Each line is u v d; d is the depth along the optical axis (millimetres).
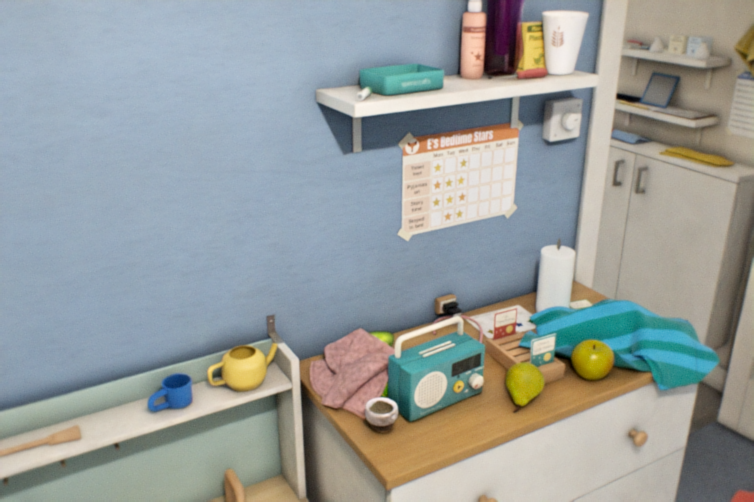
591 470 1430
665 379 1417
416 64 1342
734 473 2291
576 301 1694
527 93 1351
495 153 1556
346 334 1524
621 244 2823
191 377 1343
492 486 1287
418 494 1195
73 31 1070
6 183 1095
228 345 1388
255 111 1254
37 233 1142
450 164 1505
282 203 1342
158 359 1324
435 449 1206
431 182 1497
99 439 1199
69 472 1284
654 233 2671
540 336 1517
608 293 2937
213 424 1403
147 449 1348
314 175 1355
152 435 1343
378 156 1412
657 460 1548
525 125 1574
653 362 1427
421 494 1198
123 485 1349
